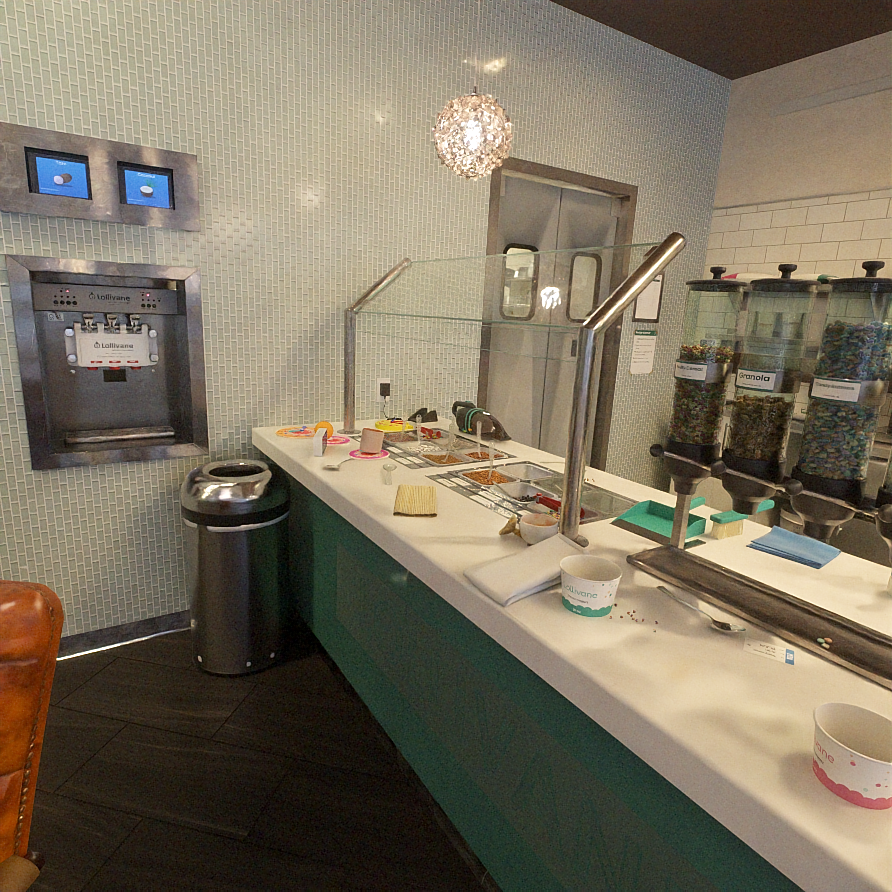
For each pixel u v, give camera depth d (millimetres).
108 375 2395
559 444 3618
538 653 990
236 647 2188
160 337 2469
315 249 2465
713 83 3555
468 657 1384
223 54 2125
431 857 1531
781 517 3312
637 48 3171
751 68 3452
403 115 2543
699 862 882
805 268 3373
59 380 2308
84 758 1800
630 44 3139
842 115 3152
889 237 3020
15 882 772
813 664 947
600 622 1045
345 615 2040
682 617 1076
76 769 1757
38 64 1856
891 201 2999
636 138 3314
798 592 1199
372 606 1835
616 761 1009
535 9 2779
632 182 3372
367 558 1835
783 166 3428
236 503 2053
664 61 3298
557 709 1128
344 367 2408
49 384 2293
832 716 742
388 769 1814
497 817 1339
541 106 2919
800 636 1004
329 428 2276
